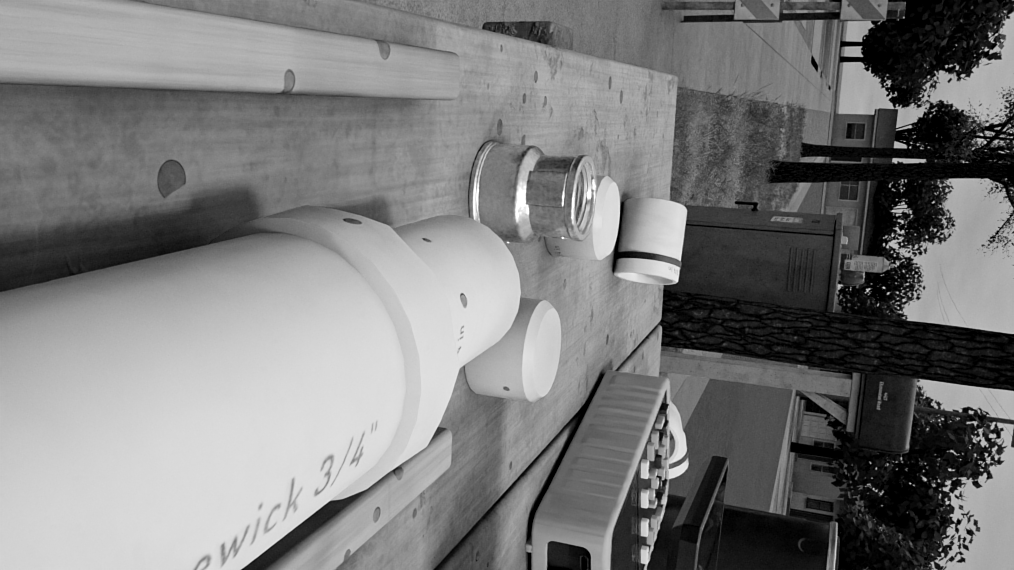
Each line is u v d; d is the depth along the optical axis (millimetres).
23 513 74
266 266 121
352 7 195
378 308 132
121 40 119
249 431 100
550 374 286
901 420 4071
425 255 167
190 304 104
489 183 264
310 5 180
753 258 3676
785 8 4128
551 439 379
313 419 112
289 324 114
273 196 175
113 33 118
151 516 86
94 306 95
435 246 172
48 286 99
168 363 94
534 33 450
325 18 186
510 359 270
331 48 167
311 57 161
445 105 245
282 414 106
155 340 95
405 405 136
